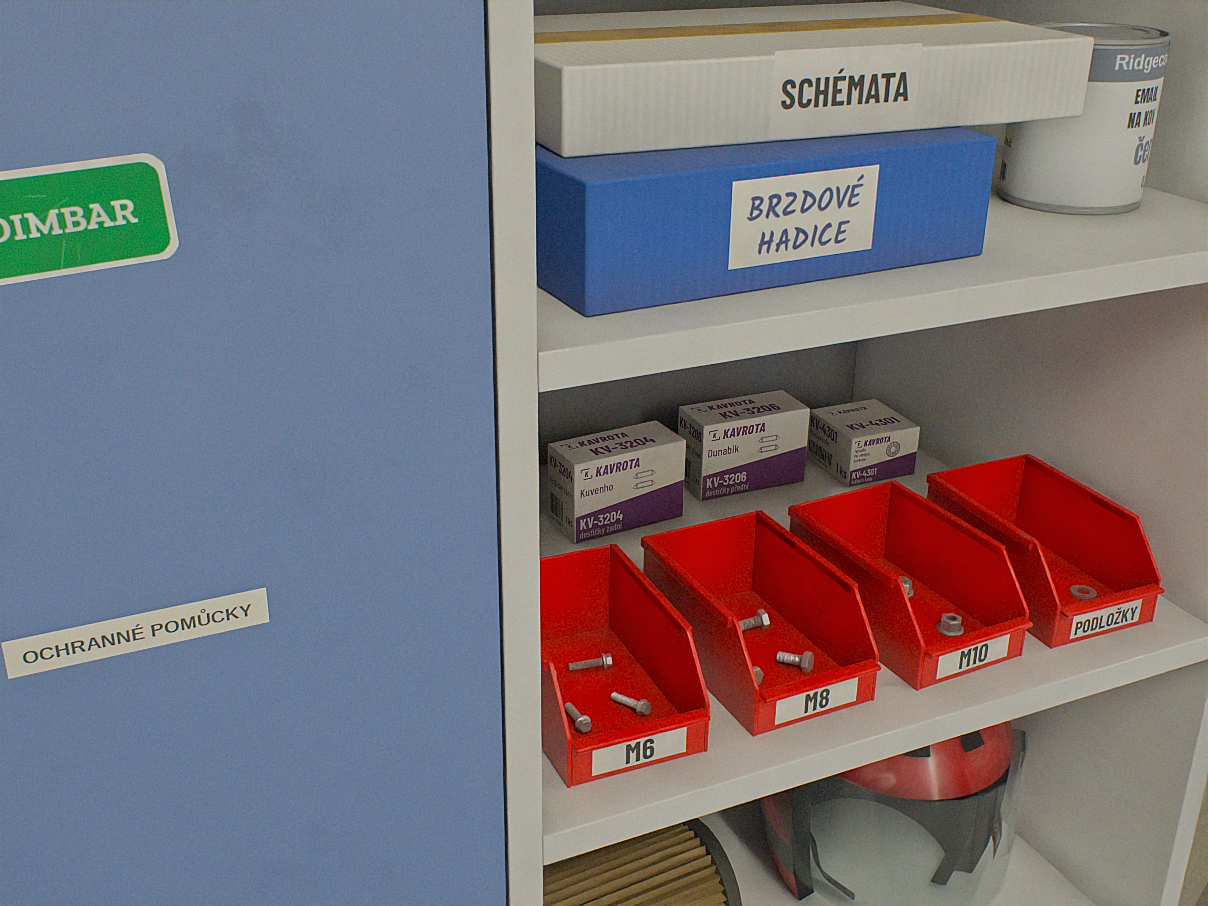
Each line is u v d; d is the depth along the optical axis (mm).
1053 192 944
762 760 880
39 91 541
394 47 594
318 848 741
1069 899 1217
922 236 820
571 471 1122
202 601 655
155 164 569
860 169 779
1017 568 1024
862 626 935
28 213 555
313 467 654
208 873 717
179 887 712
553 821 824
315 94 587
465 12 602
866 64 799
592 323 725
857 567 988
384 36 590
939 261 835
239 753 697
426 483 684
